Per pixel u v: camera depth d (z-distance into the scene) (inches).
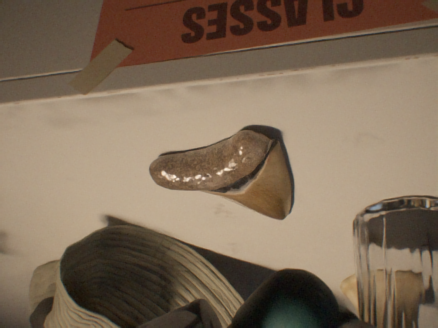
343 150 13.99
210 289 19.88
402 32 11.46
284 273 5.27
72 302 16.59
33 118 13.78
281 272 5.30
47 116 13.67
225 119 13.25
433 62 11.14
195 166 13.97
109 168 15.57
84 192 16.89
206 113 13.10
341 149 13.96
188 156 14.18
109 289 19.07
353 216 16.95
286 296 5.03
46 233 19.71
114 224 18.67
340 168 14.71
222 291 19.90
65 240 20.12
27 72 13.77
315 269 20.74
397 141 13.50
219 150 13.63
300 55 11.83
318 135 13.52
